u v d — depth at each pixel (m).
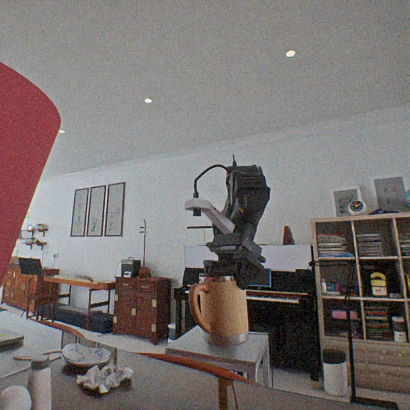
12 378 0.665
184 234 3.872
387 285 2.445
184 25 1.797
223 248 0.497
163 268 3.926
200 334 1.187
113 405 0.575
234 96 2.647
